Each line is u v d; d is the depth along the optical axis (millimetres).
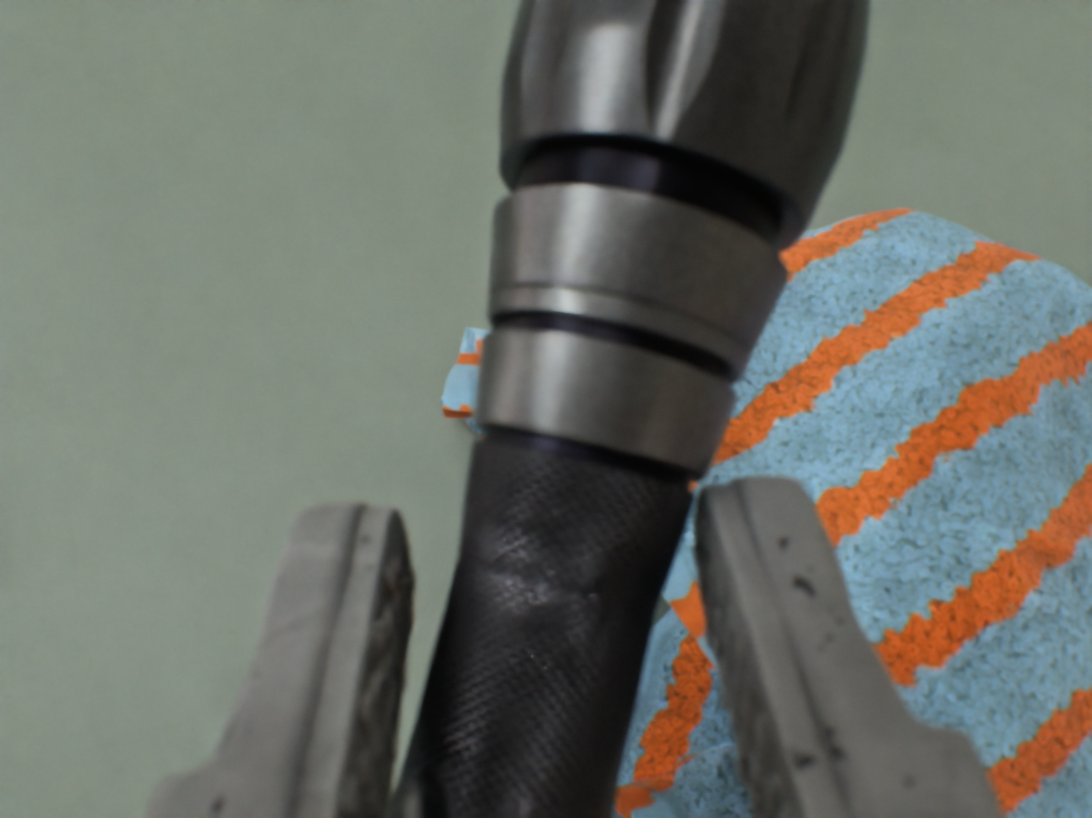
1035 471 180
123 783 225
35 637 244
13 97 323
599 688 87
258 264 278
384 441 249
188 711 230
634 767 203
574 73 87
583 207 86
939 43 270
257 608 237
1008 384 188
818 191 95
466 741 86
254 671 78
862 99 267
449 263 268
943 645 162
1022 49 264
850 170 258
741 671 82
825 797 64
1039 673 163
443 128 287
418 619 229
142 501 254
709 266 86
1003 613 164
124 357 273
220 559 244
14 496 261
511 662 85
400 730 220
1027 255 211
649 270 85
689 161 87
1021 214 245
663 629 213
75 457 263
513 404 89
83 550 251
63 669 239
